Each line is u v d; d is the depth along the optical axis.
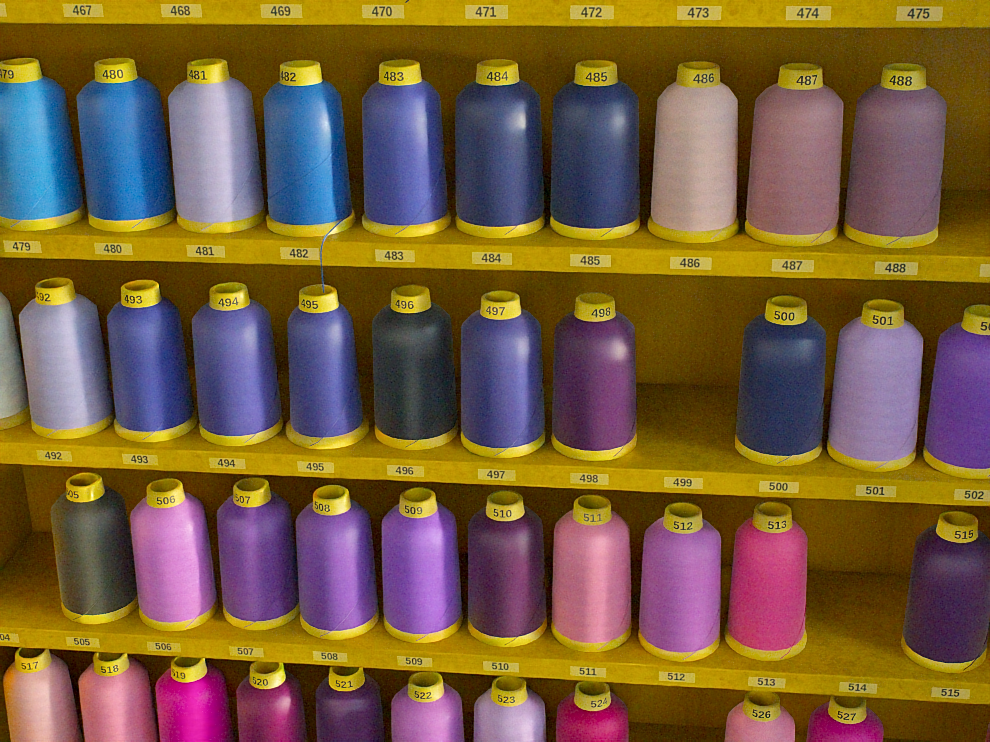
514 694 1.180
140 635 1.173
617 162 0.995
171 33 1.132
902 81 0.959
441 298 1.189
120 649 1.180
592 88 0.986
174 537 1.147
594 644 1.137
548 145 1.129
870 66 1.076
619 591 1.128
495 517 1.124
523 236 1.022
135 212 1.045
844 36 1.070
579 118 0.984
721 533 1.241
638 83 1.102
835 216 0.999
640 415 1.140
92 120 1.022
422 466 1.080
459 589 1.164
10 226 1.056
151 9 0.973
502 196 1.009
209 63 1.035
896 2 0.912
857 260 0.979
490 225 1.018
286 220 1.031
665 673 1.123
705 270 0.995
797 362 1.030
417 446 1.092
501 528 1.118
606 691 1.179
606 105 0.980
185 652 1.173
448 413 1.096
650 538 1.110
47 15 0.983
